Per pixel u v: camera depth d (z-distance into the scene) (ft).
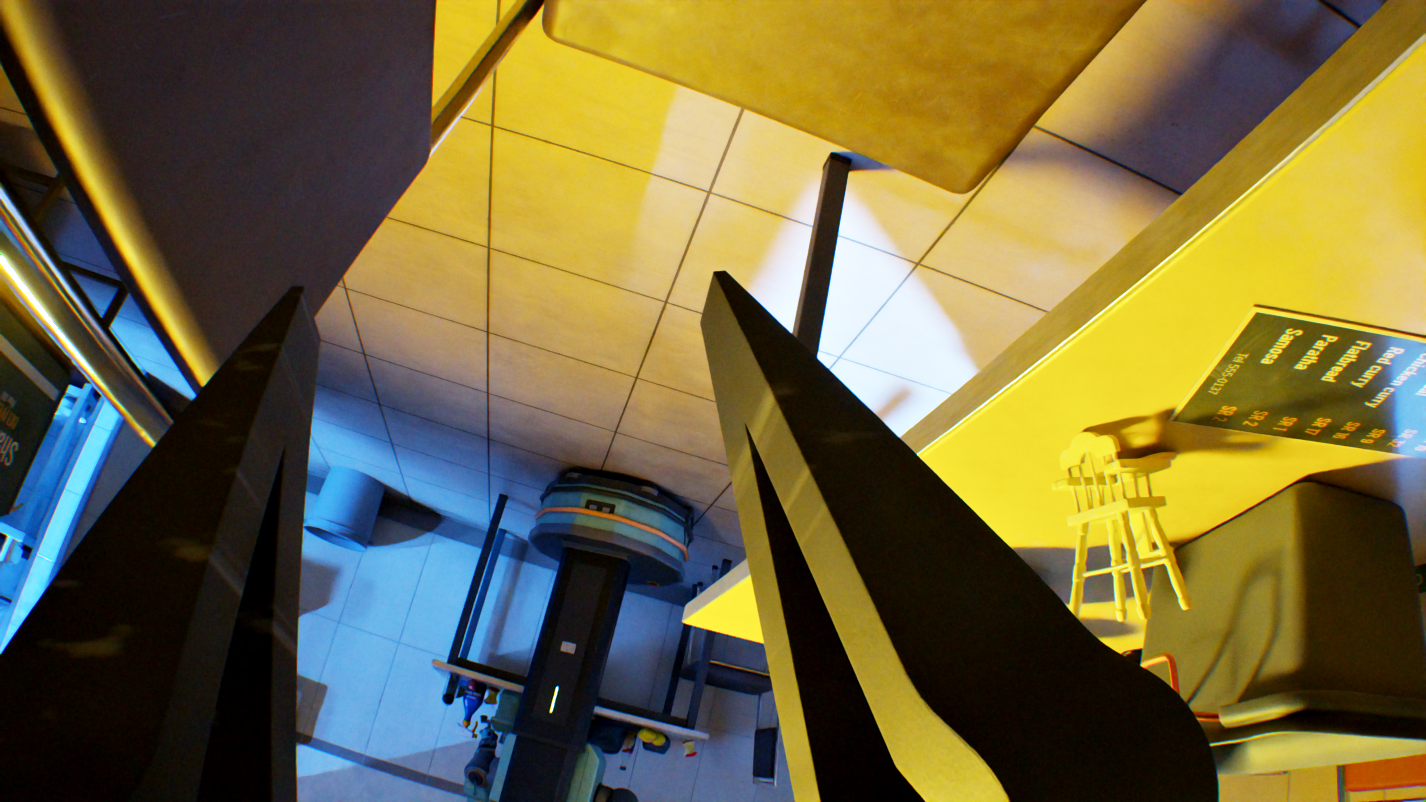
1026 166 4.040
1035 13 1.646
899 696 0.223
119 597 0.198
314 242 1.324
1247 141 0.804
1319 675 1.075
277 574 0.275
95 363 0.886
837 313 5.624
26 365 5.594
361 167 1.362
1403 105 0.621
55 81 0.593
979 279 4.943
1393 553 1.190
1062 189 4.110
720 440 7.918
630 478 9.408
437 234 5.819
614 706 10.332
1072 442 1.321
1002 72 1.812
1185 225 0.894
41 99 0.605
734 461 0.339
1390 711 1.007
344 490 11.744
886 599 0.235
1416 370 0.935
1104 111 3.590
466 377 7.945
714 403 7.248
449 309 6.789
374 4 1.098
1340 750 1.284
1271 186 0.767
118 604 0.197
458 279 6.322
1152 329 1.036
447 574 12.656
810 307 3.867
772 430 0.294
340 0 1.002
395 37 1.224
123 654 0.187
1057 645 0.226
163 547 0.213
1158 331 1.036
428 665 12.020
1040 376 1.202
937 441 1.472
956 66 1.833
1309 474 1.261
